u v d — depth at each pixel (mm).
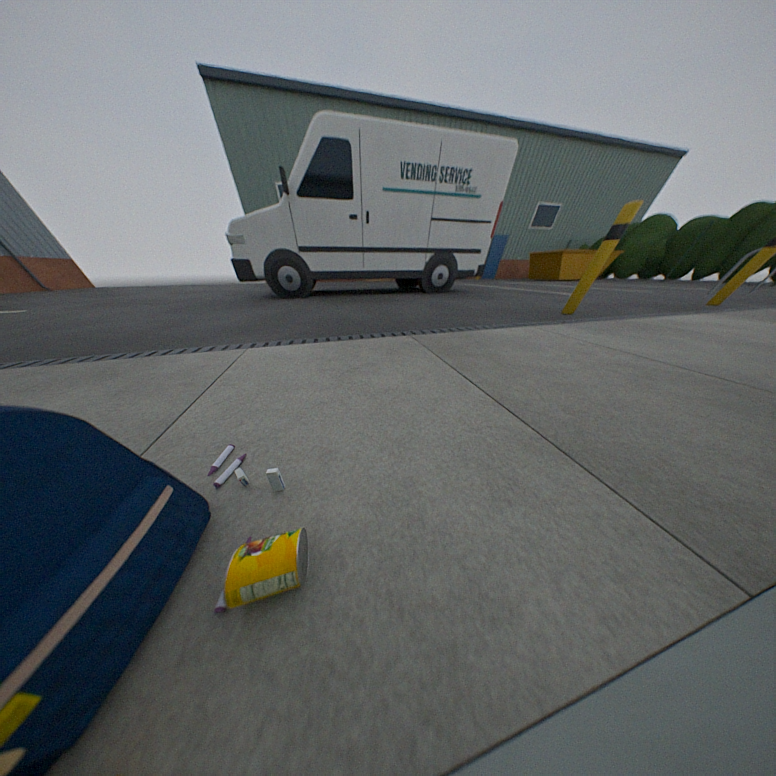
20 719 150
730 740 128
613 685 214
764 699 144
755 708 141
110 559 205
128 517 229
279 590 258
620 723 168
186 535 295
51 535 182
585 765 146
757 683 158
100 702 196
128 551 220
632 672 223
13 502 164
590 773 139
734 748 123
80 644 181
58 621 169
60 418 196
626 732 158
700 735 137
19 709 149
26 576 167
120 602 210
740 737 127
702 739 134
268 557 266
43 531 177
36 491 176
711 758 122
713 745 129
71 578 182
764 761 112
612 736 159
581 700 210
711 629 245
